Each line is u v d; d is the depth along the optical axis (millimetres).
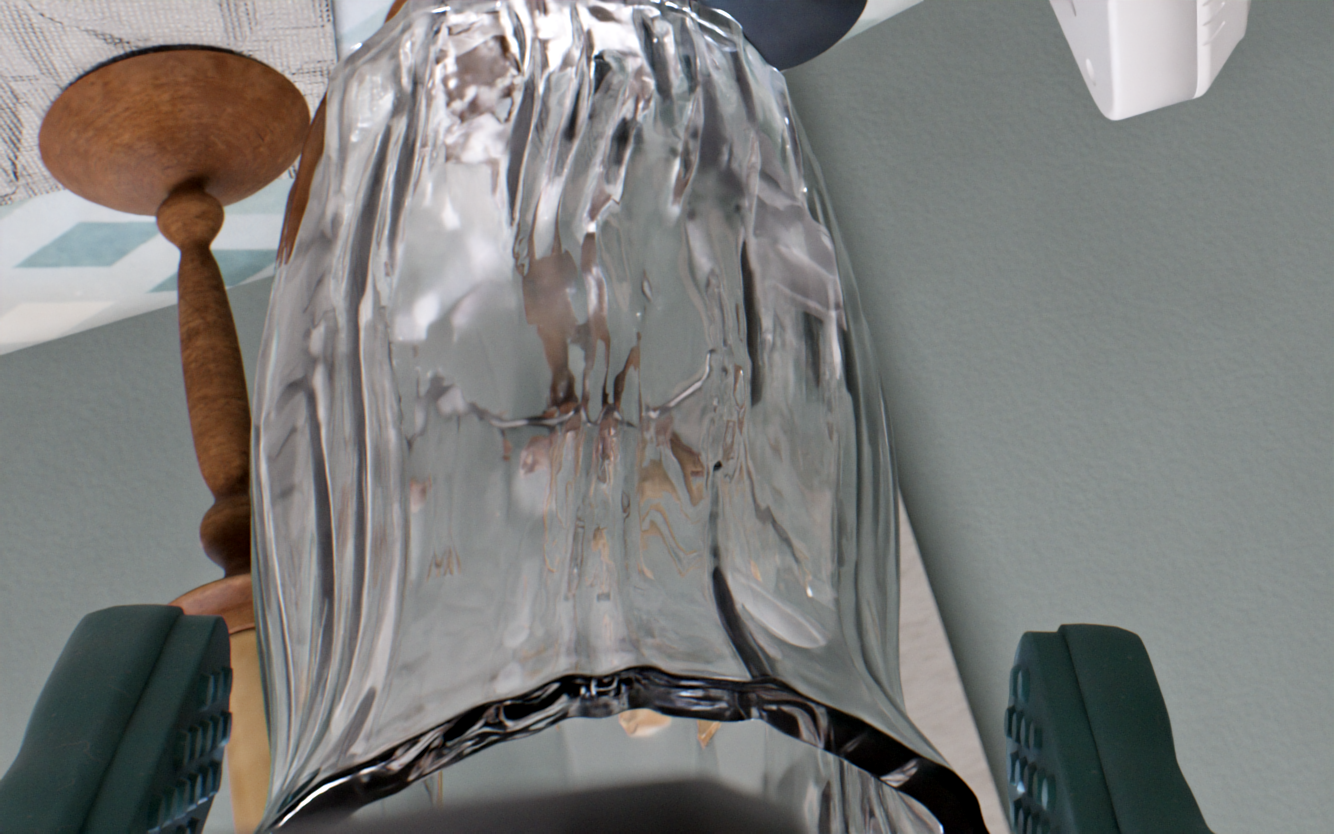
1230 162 781
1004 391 725
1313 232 762
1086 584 682
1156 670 665
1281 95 799
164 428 722
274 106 542
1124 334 738
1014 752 204
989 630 673
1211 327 739
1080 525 695
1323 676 662
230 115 534
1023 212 769
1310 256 756
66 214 556
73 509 705
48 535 699
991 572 685
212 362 502
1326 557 686
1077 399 723
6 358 740
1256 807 638
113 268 575
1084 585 682
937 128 793
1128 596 680
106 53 522
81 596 686
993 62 811
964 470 708
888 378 729
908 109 798
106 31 517
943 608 678
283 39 535
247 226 581
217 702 186
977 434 716
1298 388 724
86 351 741
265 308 750
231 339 509
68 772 163
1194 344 735
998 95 802
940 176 780
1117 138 789
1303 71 806
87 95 521
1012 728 203
